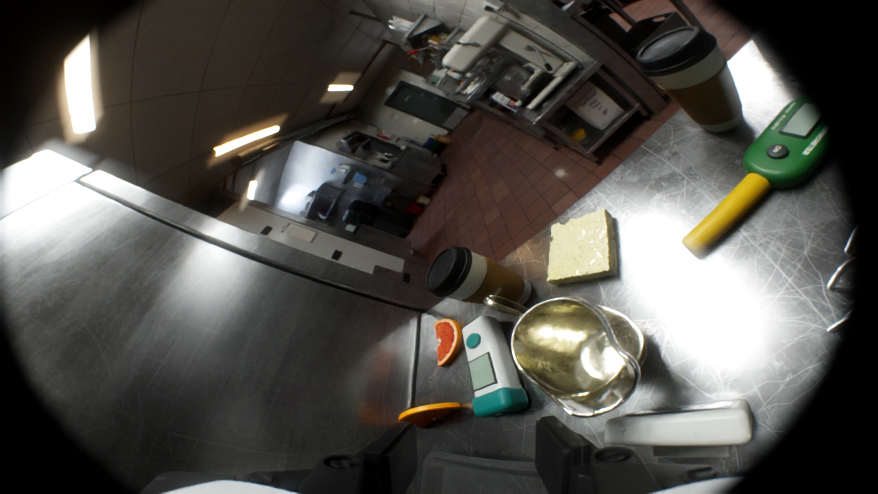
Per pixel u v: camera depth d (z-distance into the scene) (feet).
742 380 0.201
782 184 0.218
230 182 8.463
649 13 3.202
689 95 0.325
